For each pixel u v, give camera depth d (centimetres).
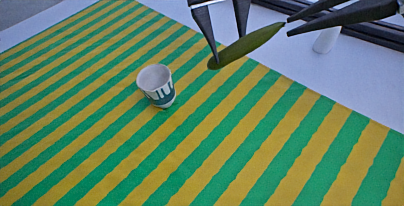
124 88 52.9
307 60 50.4
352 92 43.6
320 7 27.5
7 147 46.9
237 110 44.7
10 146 47.0
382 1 20.2
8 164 44.3
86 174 40.7
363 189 33.1
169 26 66.1
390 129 38.1
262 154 38.4
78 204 37.5
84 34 69.9
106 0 82.1
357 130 38.7
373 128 38.5
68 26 74.3
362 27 49.9
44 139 46.9
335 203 32.5
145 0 78.2
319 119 41.0
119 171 40.1
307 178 35.0
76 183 39.9
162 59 57.4
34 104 53.7
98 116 48.7
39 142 46.6
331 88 44.8
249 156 38.5
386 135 37.5
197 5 32.3
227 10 67.2
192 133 42.9
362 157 35.9
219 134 41.9
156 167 39.6
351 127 39.2
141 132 44.6
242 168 37.4
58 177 41.1
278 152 38.2
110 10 77.1
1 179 42.5
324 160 36.4
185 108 46.8
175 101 48.1
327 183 34.2
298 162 36.7
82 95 53.4
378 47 49.8
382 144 36.7
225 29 61.6
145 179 38.6
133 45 62.8
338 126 39.6
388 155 35.6
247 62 52.5
